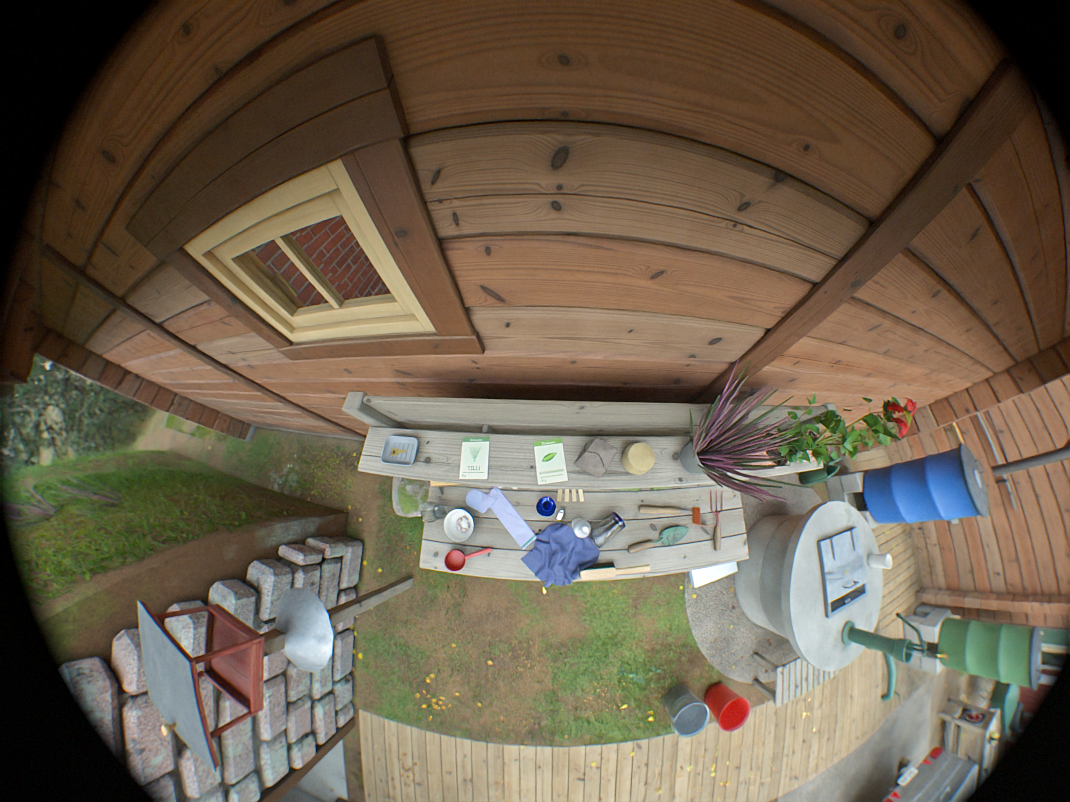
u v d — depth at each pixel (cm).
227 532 63.9
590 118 18.9
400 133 16.8
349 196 23.2
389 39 8.8
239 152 11.0
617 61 12.8
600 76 14.3
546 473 54.4
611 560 85.7
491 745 83.0
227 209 16.1
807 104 11.3
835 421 41.5
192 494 75.4
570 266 38.4
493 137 20.1
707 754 73.1
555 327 53.4
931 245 16.8
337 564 115.0
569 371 71.5
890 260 22.2
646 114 17.3
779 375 68.5
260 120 9.5
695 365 66.0
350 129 14.8
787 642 110.1
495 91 15.5
